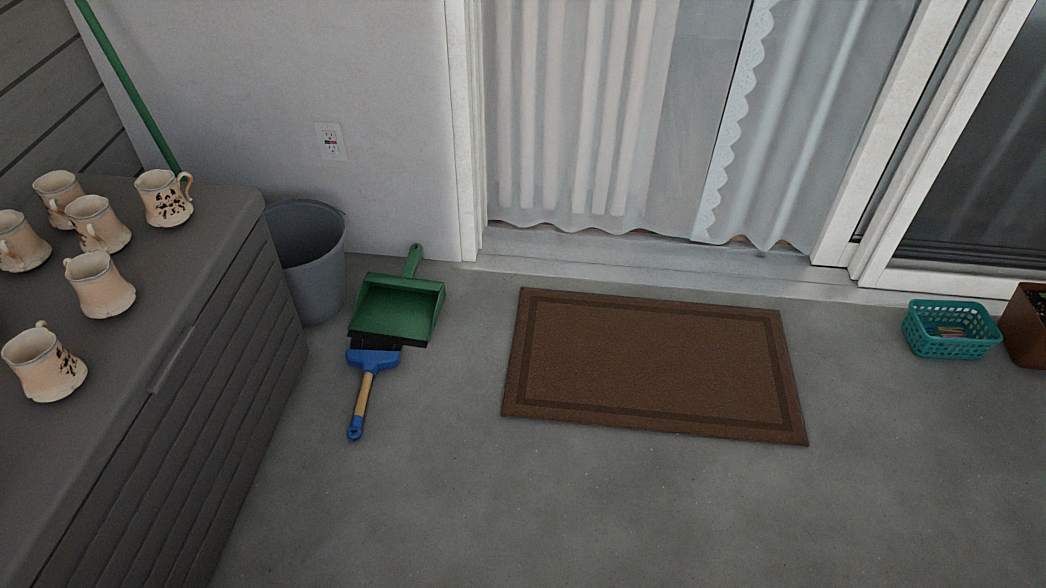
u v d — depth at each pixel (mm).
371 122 1701
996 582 1375
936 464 1567
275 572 1358
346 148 1767
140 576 1092
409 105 1654
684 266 2025
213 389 1269
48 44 1517
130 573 1064
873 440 1610
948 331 1849
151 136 1807
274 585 1340
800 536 1436
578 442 1588
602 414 1632
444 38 1519
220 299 1265
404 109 1663
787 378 1722
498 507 1468
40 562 866
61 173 1247
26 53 1460
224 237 1267
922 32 1510
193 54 1616
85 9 1445
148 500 1095
